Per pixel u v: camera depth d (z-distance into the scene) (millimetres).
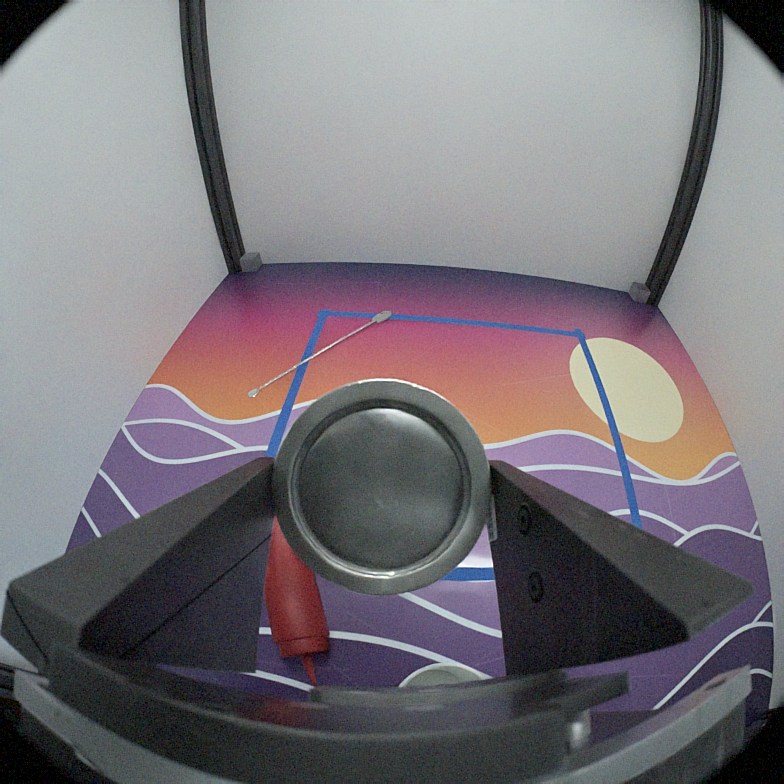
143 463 420
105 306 404
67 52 129
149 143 394
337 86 468
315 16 349
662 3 160
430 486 107
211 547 62
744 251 352
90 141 271
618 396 490
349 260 765
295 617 259
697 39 187
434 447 110
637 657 236
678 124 372
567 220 615
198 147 523
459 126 511
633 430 445
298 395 503
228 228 674
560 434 448
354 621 301
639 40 265
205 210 620
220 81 442
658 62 285
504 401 489
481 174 579
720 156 338
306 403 493
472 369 533
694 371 528
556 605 58
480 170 573
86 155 276
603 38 295
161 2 213
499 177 577
